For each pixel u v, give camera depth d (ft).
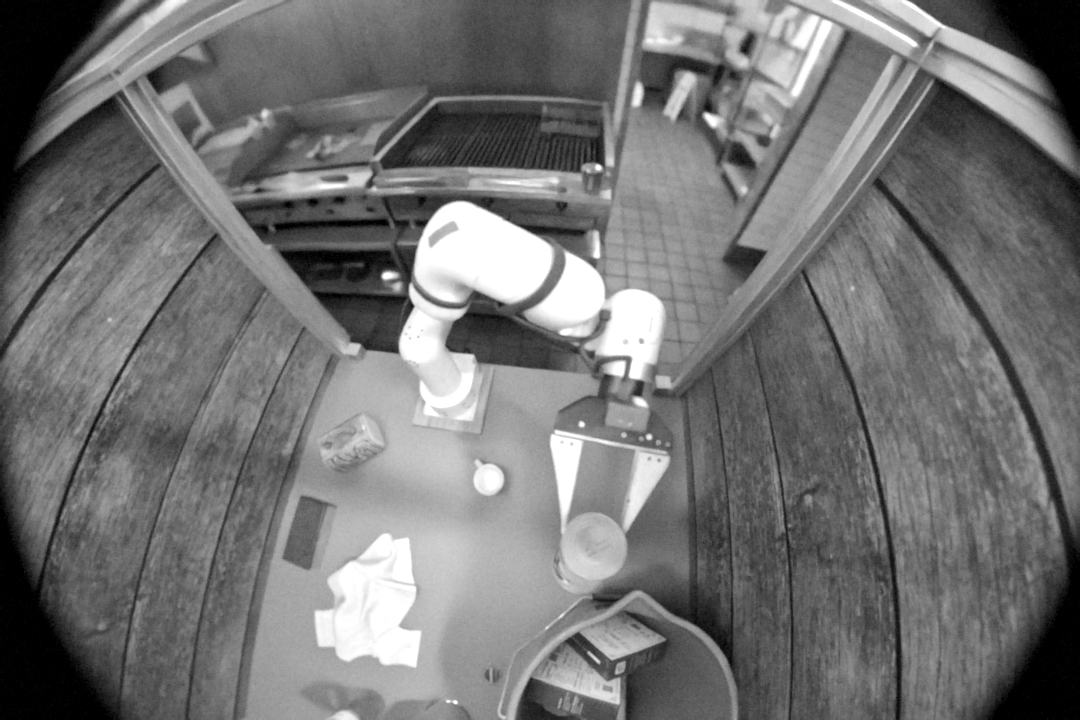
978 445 0.427
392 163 3.460
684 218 7.804
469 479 2.162
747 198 5.855
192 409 1.227
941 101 0.454
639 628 1.451
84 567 0.532
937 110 0.475
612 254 6.932
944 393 0.541
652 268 6.755
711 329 1.835
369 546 1.881
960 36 0.286
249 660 1.322
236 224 1.322
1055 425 0.251
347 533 1.909
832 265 1.003
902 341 0.692
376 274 5.545
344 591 1.601
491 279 0.955
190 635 0.967
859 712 0.475
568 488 1.162
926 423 0.586
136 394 0.904
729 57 8.324
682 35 10.374
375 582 1.626
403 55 3.910
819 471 0.983
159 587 0.875
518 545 1.950
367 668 1.466
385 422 2.347
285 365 1.962
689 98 11.031
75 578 0.478
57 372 0.536
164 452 1.043
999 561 0.305
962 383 0.491
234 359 1.512
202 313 1.263
